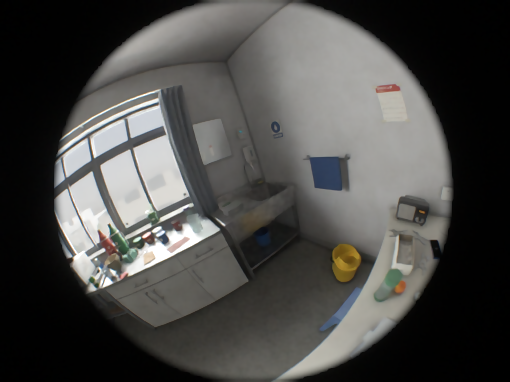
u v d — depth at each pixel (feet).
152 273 2.568
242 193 5.758
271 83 3.810
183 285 3.061
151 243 3.624
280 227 6.452
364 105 2.118
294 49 2.462
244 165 5.640
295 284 3.964
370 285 1.229
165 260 2.762
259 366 1.384
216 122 5.006
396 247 1.373
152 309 2.411
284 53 2.760
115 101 2.590
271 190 6.067
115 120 3.016
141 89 3.089
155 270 2.623
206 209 4.588
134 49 1.529
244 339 2.333
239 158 5.821
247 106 5.265
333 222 4.366
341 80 2.192
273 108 4.343
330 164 3.412
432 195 1.326
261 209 4.365
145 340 1.750
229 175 5.662
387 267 1.301
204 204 4.538
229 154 5.496
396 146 1.901
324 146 3.588
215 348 2.025
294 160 4.738
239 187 5.973
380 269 1.358
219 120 5.059
